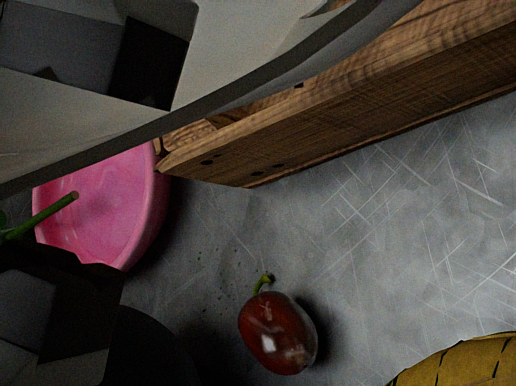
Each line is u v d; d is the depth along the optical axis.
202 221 0.483
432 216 0.394
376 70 0.333
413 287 0.394
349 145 0.418
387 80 0.339
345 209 0.424
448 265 0.385
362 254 0.414
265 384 0.437
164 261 0.496
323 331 0.420
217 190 0.479
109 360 0.371
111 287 0.101
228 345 0.456
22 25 0.095
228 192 0.474
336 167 0.432
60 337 0.093
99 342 0.102
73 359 0.097
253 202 0.462
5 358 0.089
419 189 0.400
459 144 0.391
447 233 0.388
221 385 0.455
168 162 0.401
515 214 0.369
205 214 0.482
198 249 0.481
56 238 0.531
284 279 0.440
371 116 0.378
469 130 0.389
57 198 0.543
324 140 0.400
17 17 0.095
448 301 0.382
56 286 0.091
